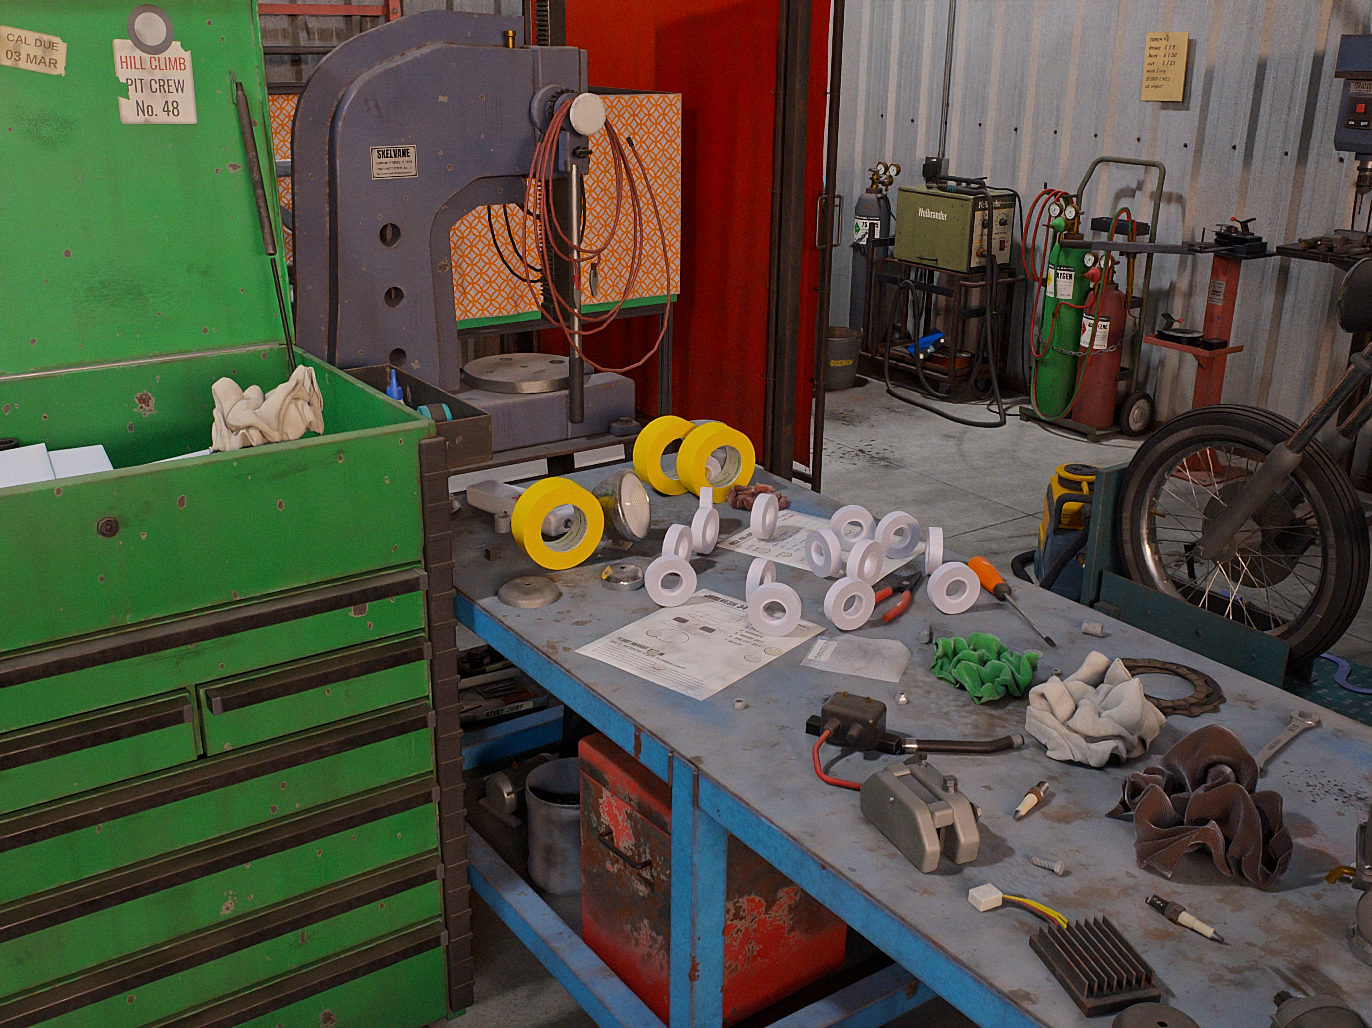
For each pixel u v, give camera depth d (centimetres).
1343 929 126.6
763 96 433.6
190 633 170.9
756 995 188.7
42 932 174.3
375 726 191.2
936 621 190.7
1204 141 555.1
